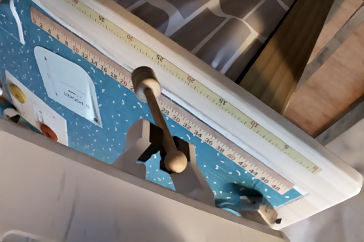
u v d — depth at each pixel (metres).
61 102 0.628
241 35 0.573
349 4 1.007
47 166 0.101
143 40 0.382
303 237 0.699
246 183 0.467
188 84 0.391
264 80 0.518
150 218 0.120
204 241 0.133
